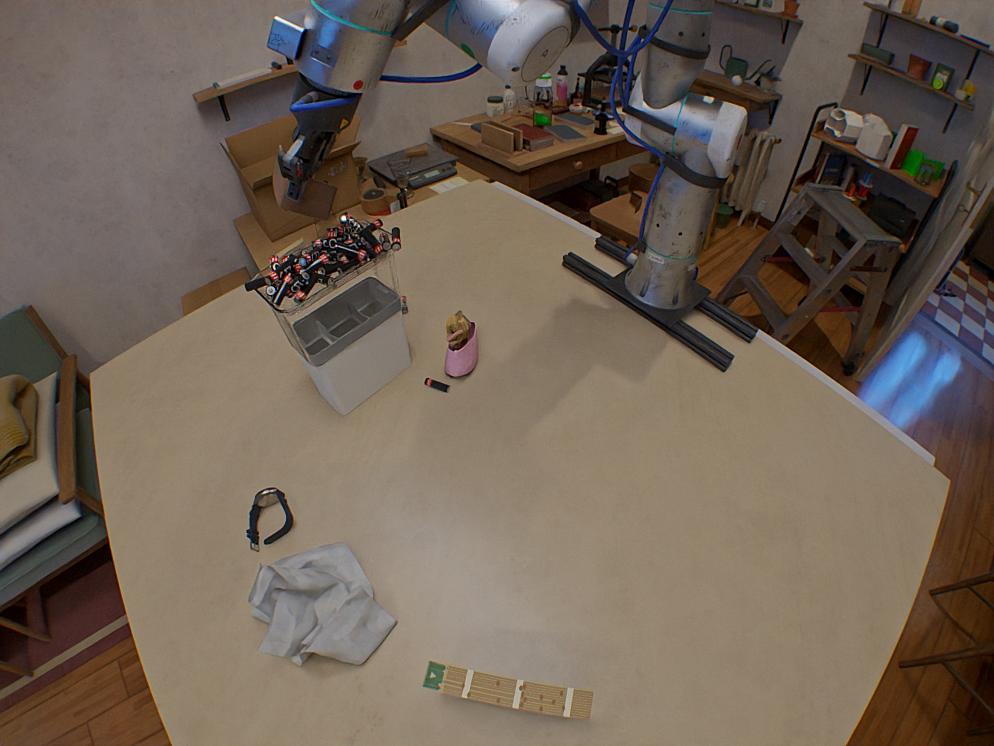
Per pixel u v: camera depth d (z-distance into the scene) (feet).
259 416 2.545
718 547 1.957
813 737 1.307
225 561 1.936
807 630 1.631
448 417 2.527
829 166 6.065
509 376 2.719
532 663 1.662
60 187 3.289
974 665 2.929
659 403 2.554
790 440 2.336
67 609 3.674
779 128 7.326
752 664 1.571
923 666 3.109
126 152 3.612
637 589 1.855
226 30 3.532
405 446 2.403
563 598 1.848
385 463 2.333
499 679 1.314
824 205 4.672
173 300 5.004
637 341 2.896
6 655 3.106
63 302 3.941
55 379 3.733
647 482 2.219
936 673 3.015
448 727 1.487
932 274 4.210
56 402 4.001
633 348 2.854
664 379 2.674
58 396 4.000
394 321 2.446
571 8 1.109
